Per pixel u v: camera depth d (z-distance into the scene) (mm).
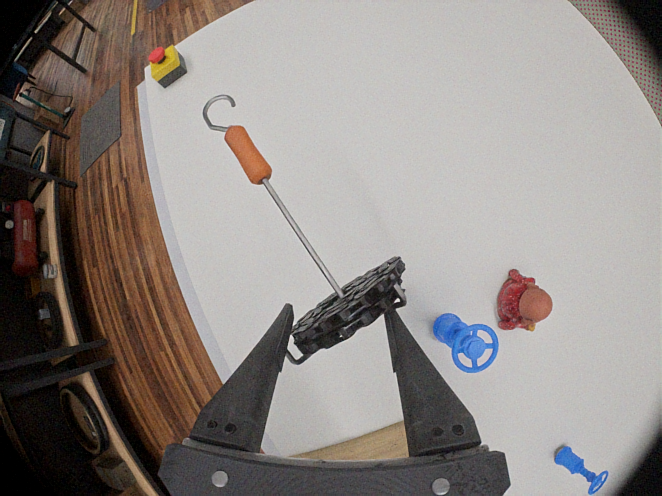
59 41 1873
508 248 357
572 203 346
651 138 317
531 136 363
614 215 330
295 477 59
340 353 373
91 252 1280
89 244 1287
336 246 386
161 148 439
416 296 368
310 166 400
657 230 306
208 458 62
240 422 81
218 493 51
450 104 383
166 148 437
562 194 350
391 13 411
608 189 335
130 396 1175
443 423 77
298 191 399
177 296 1174
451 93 385
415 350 116
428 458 69
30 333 968
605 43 345
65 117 1452
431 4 404
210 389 1121
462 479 53
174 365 1152
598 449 283
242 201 408
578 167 348
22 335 894
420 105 389
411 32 402
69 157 1407
